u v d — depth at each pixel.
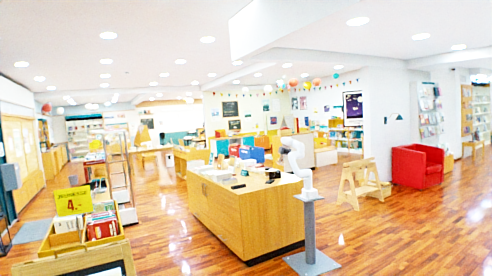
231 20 3.319
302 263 2.623
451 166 5.343
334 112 9.789
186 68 6.419
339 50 4.009
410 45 3.794
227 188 2.802
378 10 2.330
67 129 12.783
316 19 2.076
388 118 4.751
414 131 5.205
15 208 4.471
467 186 4.308
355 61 4.348
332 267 2.495
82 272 1.184
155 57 5.052
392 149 4.849
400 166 4.709
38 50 3.682
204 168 3.635
